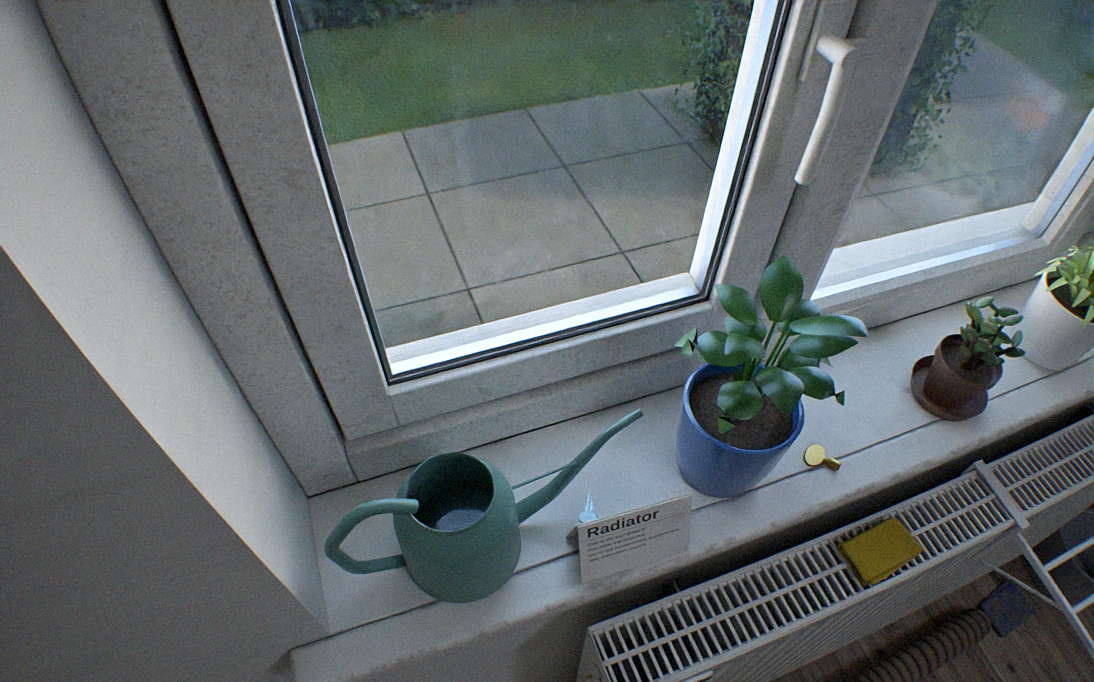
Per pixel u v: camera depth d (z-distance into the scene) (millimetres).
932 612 1521
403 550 579
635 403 778
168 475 346
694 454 650
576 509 689
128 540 377
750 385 567
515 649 877
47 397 273
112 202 340
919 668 1370
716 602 787
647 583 855
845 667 1443
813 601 791
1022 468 940
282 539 531
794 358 595
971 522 854
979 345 697
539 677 1071
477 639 614
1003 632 1470
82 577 389
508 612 620
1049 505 877
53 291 248
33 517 329
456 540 544
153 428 323
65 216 274
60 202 272
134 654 498
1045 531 1210
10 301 231
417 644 599
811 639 927
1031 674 1417
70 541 357
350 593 628
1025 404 787
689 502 616
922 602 1262
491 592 625
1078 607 798
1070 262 737
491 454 730
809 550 834
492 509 558
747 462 613
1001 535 910
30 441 288
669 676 730
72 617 422
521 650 892
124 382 301
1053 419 1049
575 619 866
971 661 1443
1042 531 1182
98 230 311
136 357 324
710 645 816
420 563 564
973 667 1434
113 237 331
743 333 603
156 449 327
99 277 300
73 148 298
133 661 507
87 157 315
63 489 322
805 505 696
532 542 665
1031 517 887
